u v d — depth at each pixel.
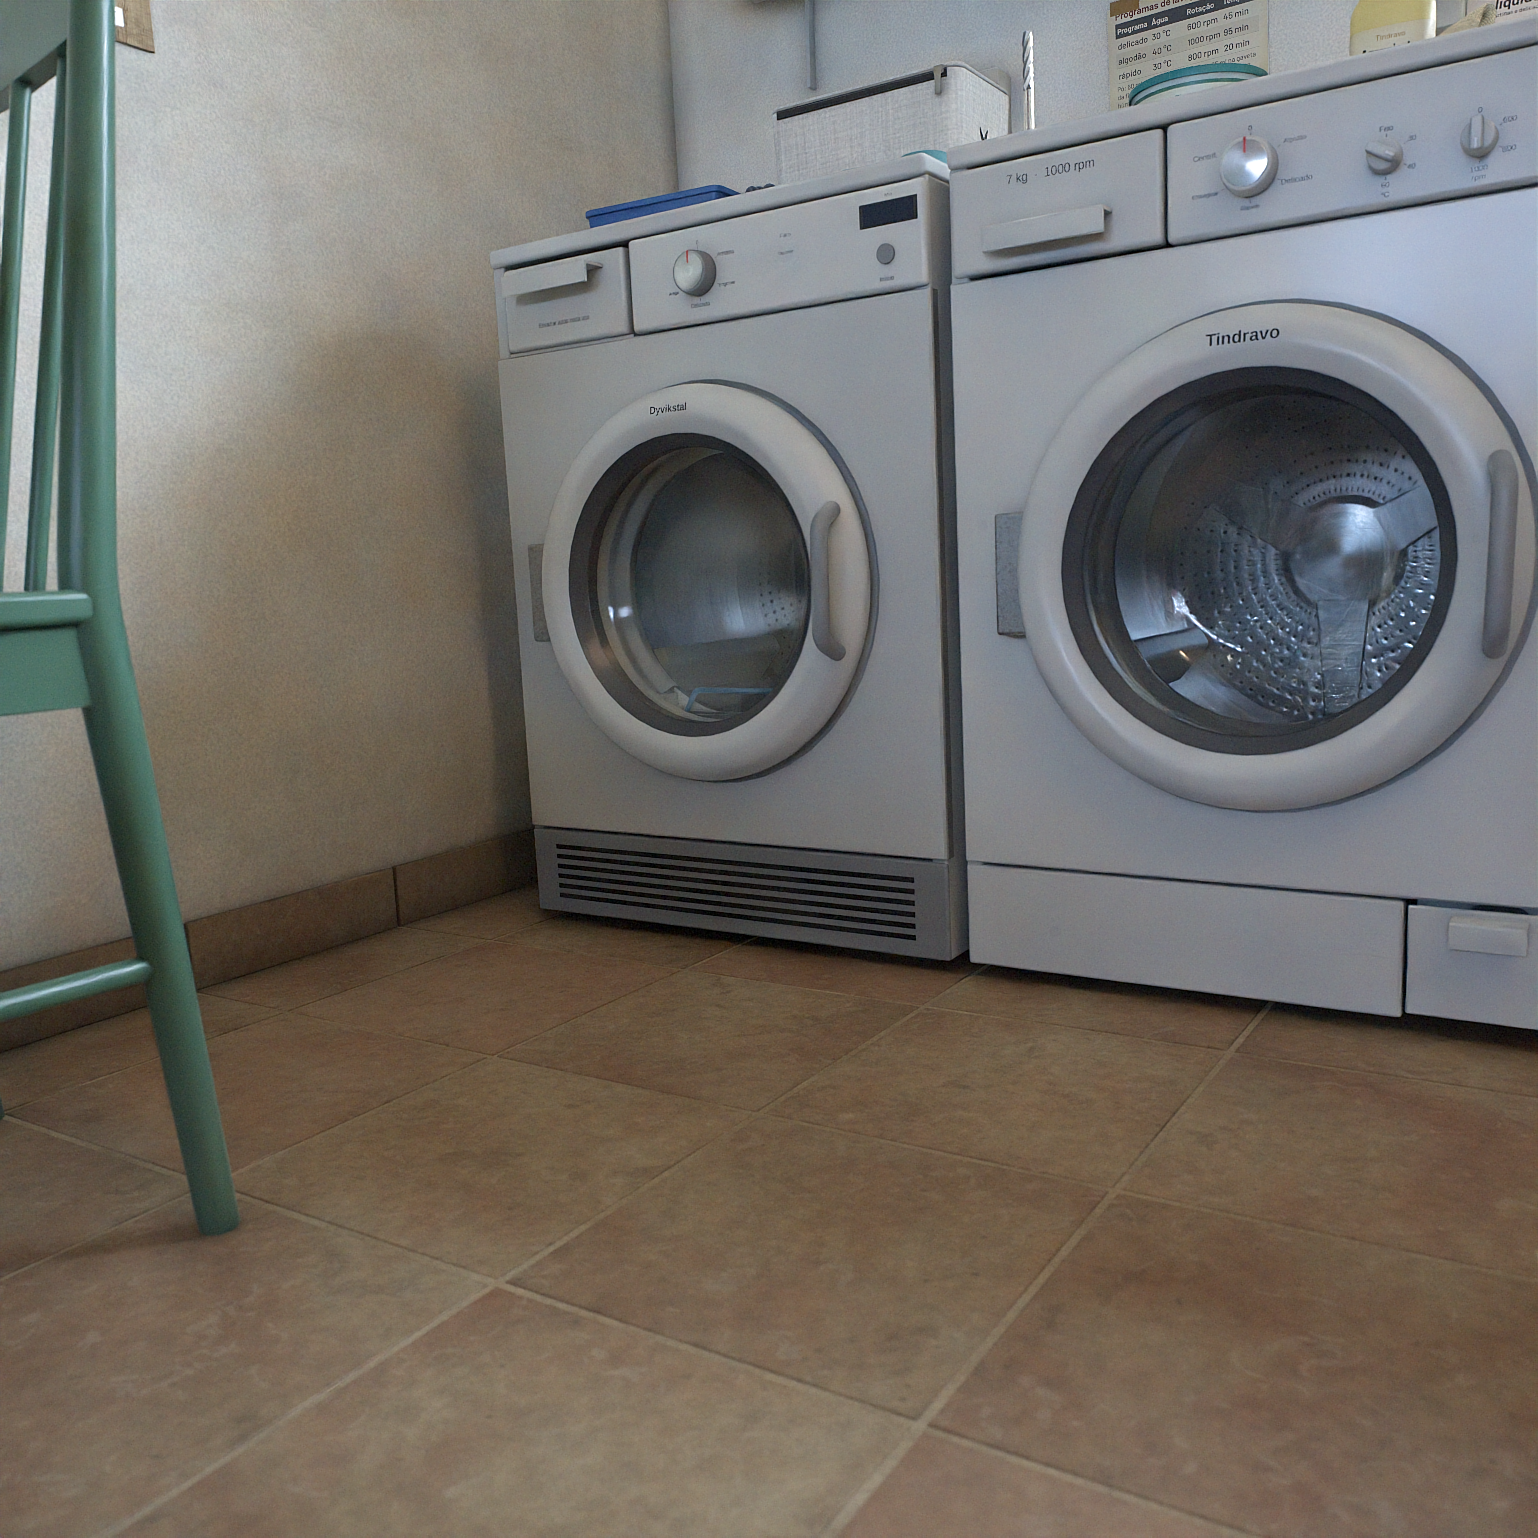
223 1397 0.767
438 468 1.840
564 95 2.017
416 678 1.823
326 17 1.660
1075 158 1.273
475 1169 1.049
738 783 1.591
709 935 1.687
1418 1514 0.631
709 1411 0.733
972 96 1.552
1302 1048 1.217
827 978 1.489
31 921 1.403
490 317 1.909
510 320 1.669
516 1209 0.979
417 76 1.782
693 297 1.520
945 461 1.418
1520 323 1.104
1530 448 1.113
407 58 1.767
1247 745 1.242
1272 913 1.285
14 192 0.935
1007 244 1.294
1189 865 1.319
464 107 1.853
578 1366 0.781
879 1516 0.646
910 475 1.413
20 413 1.372
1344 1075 1.151
